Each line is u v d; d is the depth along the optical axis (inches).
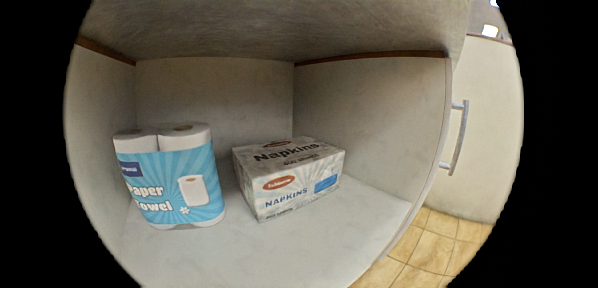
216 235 7.59
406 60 10.87
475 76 14.05
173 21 6.03
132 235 3.00
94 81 3.02
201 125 9.63
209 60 18.02
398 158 12.19
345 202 12.50
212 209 8.52
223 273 4.41
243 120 22.36
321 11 7.10
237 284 3.83
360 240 7.58
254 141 23.87
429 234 14.96
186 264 3.90
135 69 11.39
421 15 4.55
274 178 9.87
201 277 3.41
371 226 8.79
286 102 26.24
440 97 8.43
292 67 25.84
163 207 6.07
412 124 11.01
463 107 7.45
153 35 6.75
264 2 6.21
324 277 4.83
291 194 11.04
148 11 3.73
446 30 4.49
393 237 10.82
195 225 7.87
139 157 5.24
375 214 10.11
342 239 8.03
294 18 8.28
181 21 6.42
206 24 7.88
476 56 12.43
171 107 15.83
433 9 3.51
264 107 24.05
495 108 8.79
